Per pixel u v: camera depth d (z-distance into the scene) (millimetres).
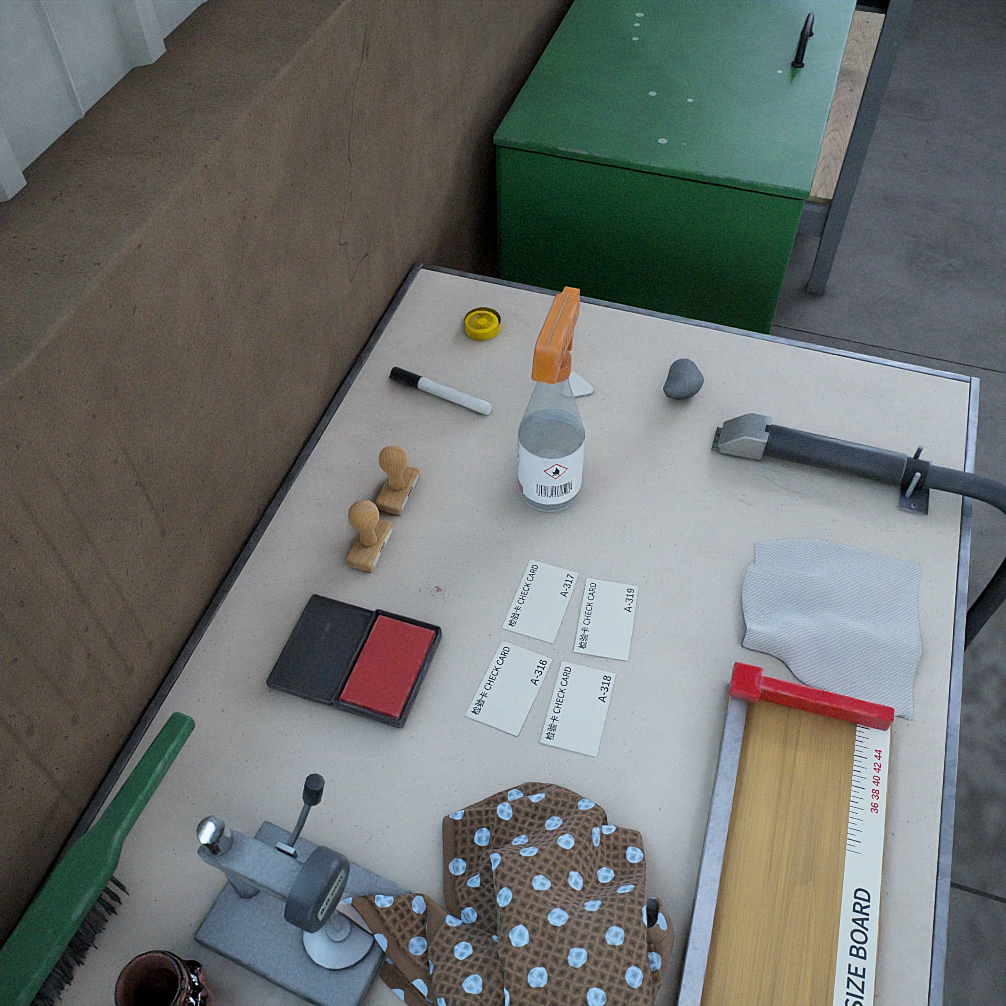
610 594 1045
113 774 933
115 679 915
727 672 988
